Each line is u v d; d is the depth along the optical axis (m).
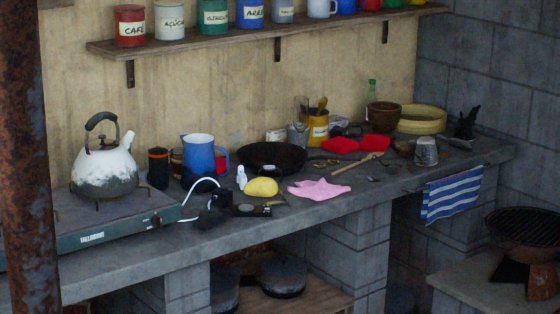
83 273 2.192
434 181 2.875
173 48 2.546
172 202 2.439
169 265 2.316
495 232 2.851
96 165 2.356
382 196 2.790
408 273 3.591
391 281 3.688
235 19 2.904
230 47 2.926
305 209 2.601
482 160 3.087
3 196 0.745
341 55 3.266
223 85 2.955
